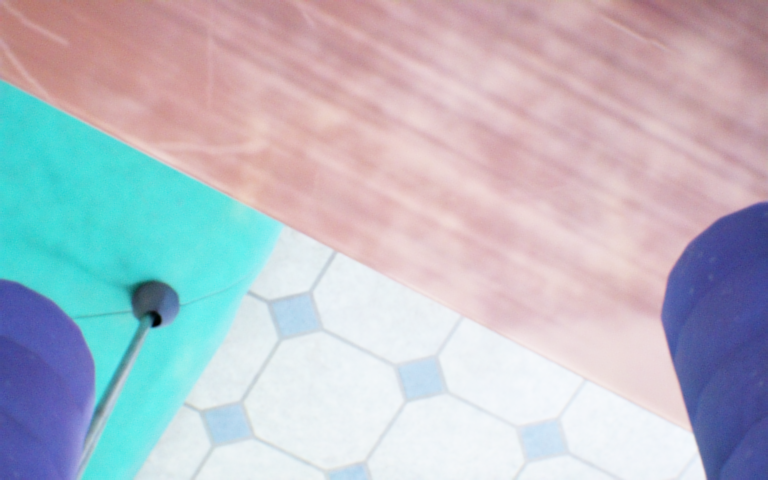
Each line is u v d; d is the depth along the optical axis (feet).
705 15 0.835
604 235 0.883
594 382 0.921
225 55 0.844
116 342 3.397
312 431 4.169
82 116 0.859
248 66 0.846
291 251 3.972
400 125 0.859
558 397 4.127
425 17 0.836
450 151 0.864
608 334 0.906
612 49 0.842
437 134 0.860
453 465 4.207
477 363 4.090
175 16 0.836
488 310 0.901
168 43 0.842
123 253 3.317
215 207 3.306
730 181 0.870
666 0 0.832
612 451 4.188
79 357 0.337
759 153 0.864
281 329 4.055
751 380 0.291
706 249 0.326
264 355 4.084
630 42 0.841
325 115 0.857
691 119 0.857
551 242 0.885
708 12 0.834
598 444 4.180
